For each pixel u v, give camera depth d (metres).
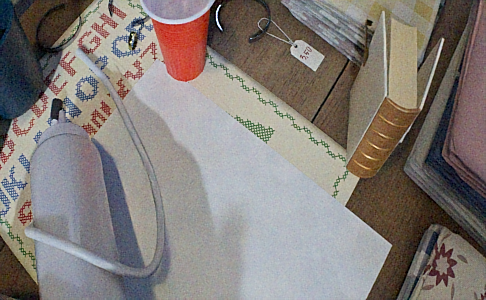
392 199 0.371
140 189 0.370
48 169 0.296
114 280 0.266
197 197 0.369
